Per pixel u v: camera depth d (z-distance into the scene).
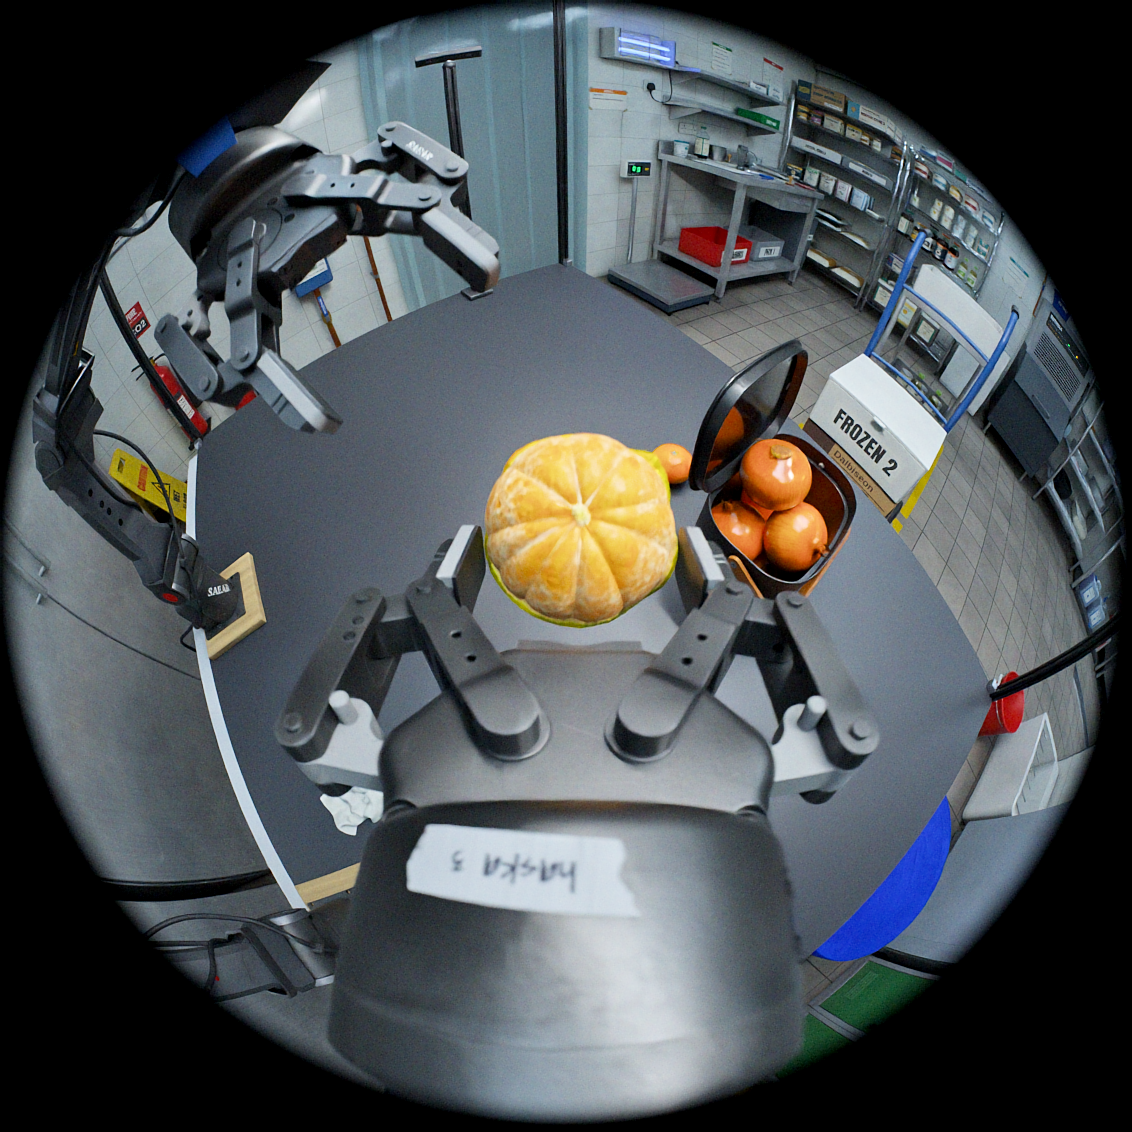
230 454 0.644
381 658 0.121
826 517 0.460
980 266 1.121
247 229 0.080
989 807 0.646
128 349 0.744
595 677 0.092
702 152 1.466
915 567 0.514
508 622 0.492
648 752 0.071
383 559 0.531
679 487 0.576
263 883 0.790
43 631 0.274
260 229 0.087
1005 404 1.414
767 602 0.119
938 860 0.512
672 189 1.797
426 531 0.549
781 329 1.984
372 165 0.101
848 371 0.865
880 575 0.510
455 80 0.319
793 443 0.445
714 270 1.933
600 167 1.482
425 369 0.709
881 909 0.476
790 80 0.862
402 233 0.122
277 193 0.083
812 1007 0.492
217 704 0.432
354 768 0.075
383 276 1.454
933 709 0.410
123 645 0.624
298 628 0.486
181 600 0.370
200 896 0.561
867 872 0.317
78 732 0.296
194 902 0.338
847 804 0.370
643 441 0.615
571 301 0.813
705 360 0.714
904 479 0.808
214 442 0.668
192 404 1.163
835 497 0.435
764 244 1.962
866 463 0.903
